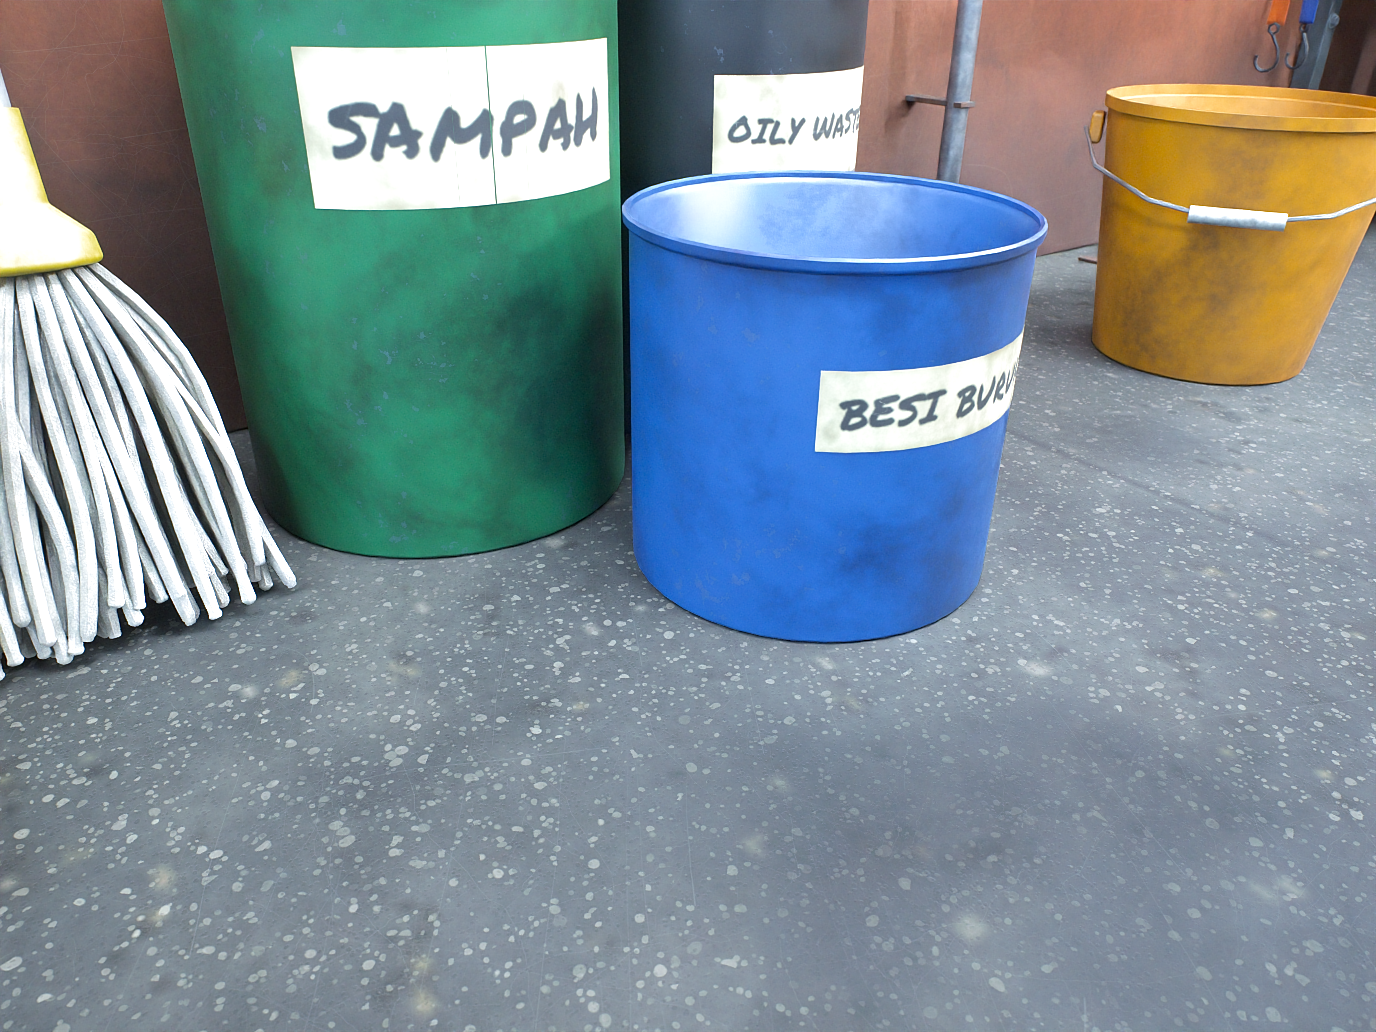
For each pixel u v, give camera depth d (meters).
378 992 0.428
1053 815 0.521
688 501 0.639
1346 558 0.751
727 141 0.790
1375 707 0.600
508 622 0.666
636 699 0.599
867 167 1.244
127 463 0.593
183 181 0.824
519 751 0.558
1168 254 1.015
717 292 0.566
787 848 0.500
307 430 0.700
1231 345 1.029
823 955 0.446
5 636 0.589
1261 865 0.494
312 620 0.666
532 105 0.627
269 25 0.577
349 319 0.651
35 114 0.751
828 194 0.757
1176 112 0.953
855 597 0.632
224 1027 0.413
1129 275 1.061
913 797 0.531
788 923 0.461
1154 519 0.800
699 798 0.529
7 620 0.590
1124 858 0.496
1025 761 0.556
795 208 0.762
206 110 0.628
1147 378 1.072
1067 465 0.884
